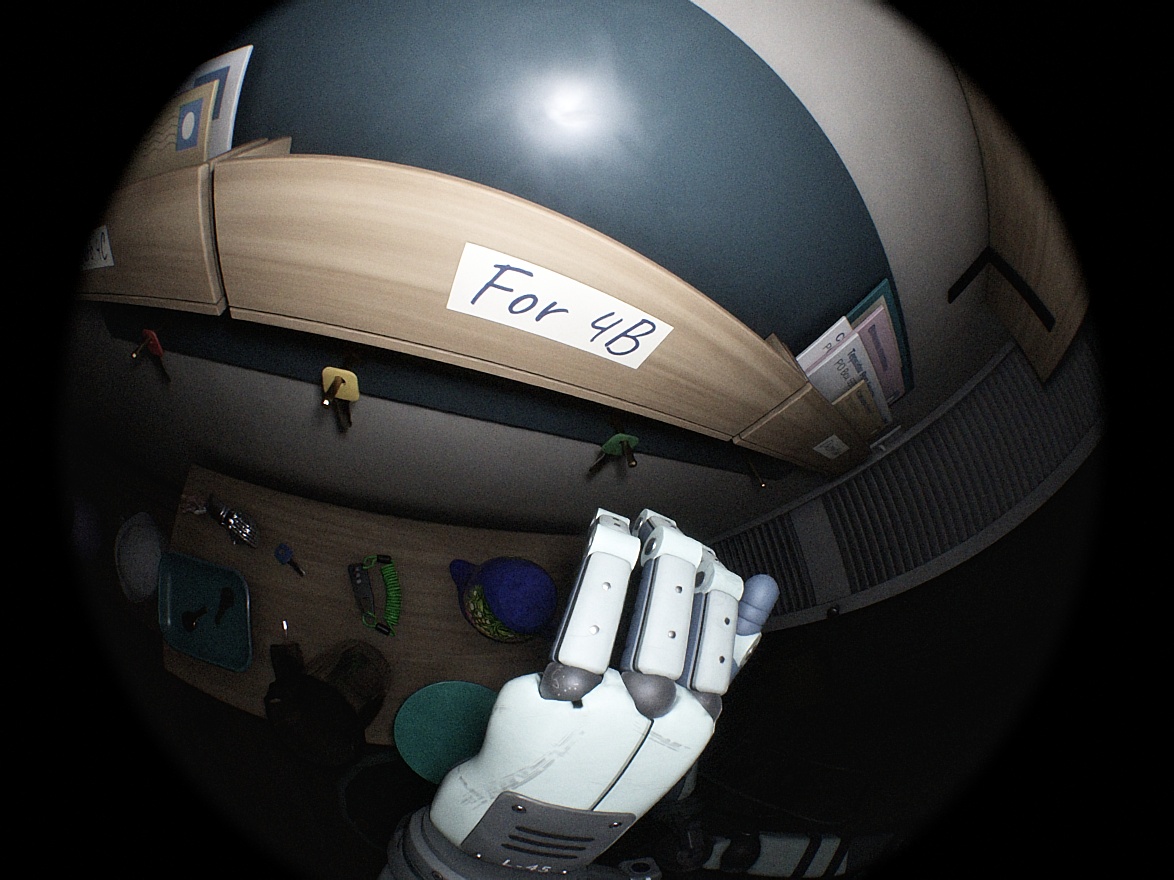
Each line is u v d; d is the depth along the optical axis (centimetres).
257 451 21.5
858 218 8.5
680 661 5.4
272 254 5.0
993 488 20.0
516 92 5.4
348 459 25.0
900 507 41.4
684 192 9.1
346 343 13.0
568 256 7.8
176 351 8.4
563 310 9.3
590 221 10.2
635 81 5.3
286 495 26.4
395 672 23.4
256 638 15.3
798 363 15.3
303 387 16.2
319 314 7.5
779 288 12.9
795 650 141.3
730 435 17.9
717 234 10.6
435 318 8.9
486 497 35.1
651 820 58.8
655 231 10.6
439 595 31.6
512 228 6.8
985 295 9.4
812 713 125.5
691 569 7.4
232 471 24.3
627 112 6.4
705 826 51.4
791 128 5.8
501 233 6.9
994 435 20.6
